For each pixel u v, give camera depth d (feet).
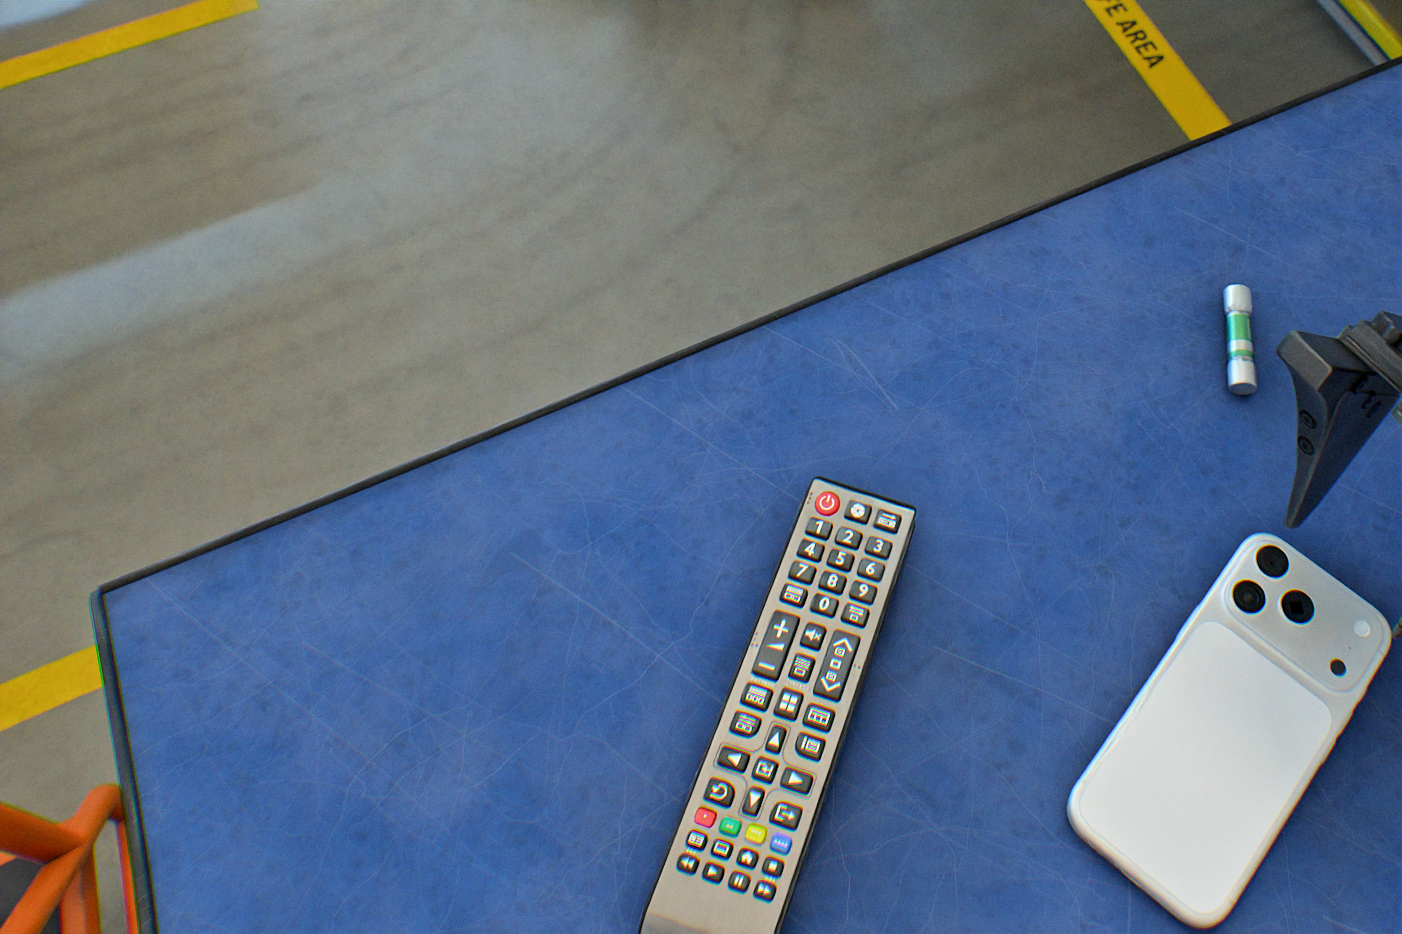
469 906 1.598
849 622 1.778
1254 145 2.413
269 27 6.652
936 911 1.644
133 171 6.082
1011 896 1.661
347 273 5.870
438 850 1.632
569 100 6.538
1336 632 1.858
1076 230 2.269
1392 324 1.549
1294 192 2.357
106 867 4.422
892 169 6.452
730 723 1.695
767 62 6.787
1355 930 1.666
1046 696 1.811
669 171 6.336
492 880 1.618
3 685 4.727
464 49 6.672
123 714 1.687
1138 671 1.841
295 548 1.840
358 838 1.630
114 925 4.330
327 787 1.662
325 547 1.845
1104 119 6.750
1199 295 2.212
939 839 1.694
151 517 5.146
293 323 5.703
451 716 1.729
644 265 6.020
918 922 1.634
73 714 4.691
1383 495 2.028
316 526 1.862
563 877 1.628
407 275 5.890
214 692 1.715
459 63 6.617
